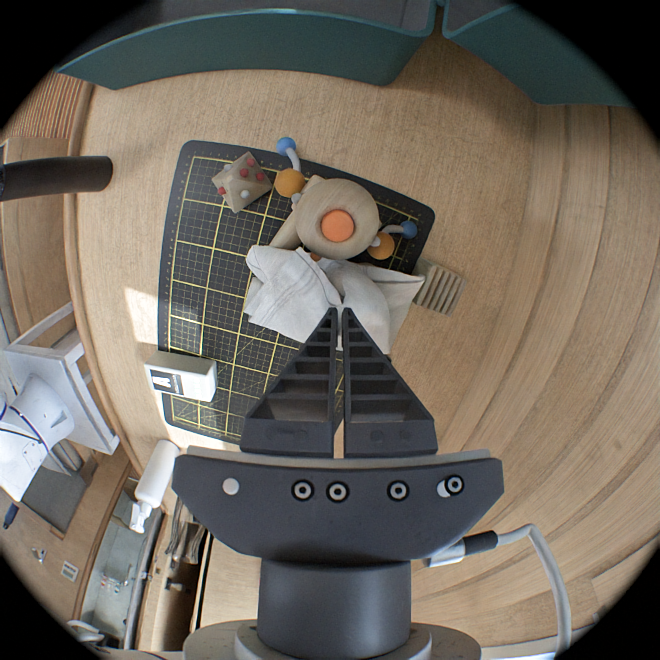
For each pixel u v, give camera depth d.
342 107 0.197
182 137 0.198
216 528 0.065
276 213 0.253
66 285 0.929
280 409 0.109
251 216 0.252
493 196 0.244
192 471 0.078
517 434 0.267
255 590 0.522
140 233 0.248
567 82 0.054
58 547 0.616
